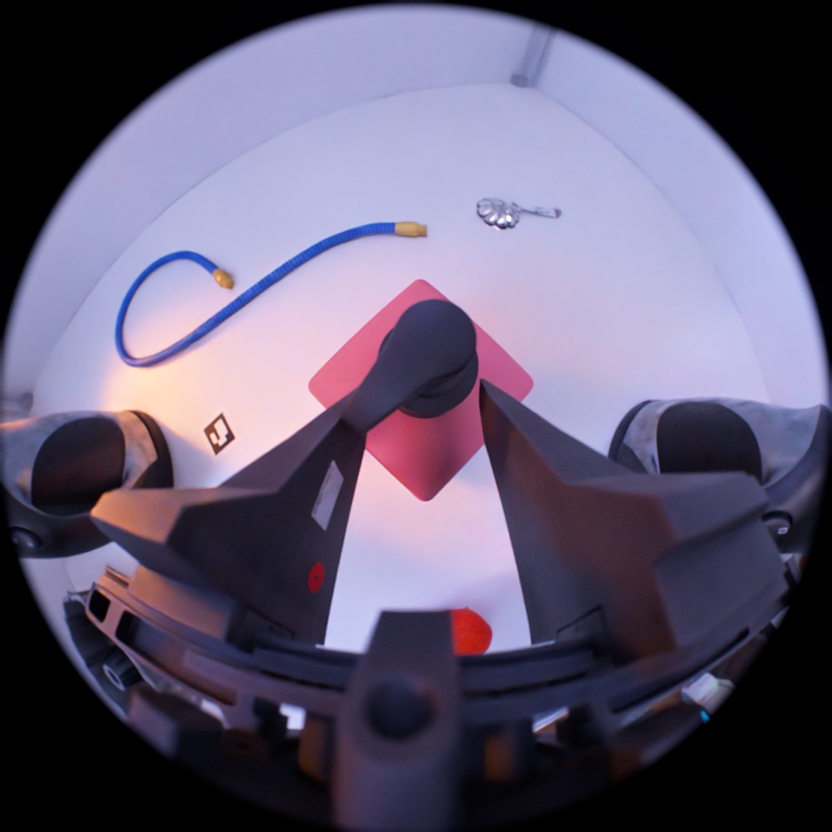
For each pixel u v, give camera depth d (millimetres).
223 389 245
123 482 165
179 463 239
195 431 241
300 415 245
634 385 256
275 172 264
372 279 255
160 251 253
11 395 172
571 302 260
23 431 72
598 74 174
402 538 241
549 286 260
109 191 151
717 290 276
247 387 246
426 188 265
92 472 131
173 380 244
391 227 246
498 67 252
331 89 229
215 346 247
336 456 73
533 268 261
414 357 66
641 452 194
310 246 244
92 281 238
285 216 259
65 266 169
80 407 236
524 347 255
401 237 259
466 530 243
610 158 286
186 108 132
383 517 242
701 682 326
